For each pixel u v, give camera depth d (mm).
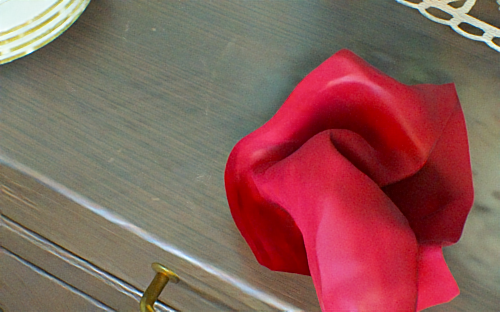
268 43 420
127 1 434
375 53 420
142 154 373
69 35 417
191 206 358
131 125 383
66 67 404
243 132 384
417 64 416
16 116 383
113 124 383
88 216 366
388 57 418
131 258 464
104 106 390
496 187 371
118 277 514
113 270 506
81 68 404
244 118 389
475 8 444
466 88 408
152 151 375
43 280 657
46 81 397
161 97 395
